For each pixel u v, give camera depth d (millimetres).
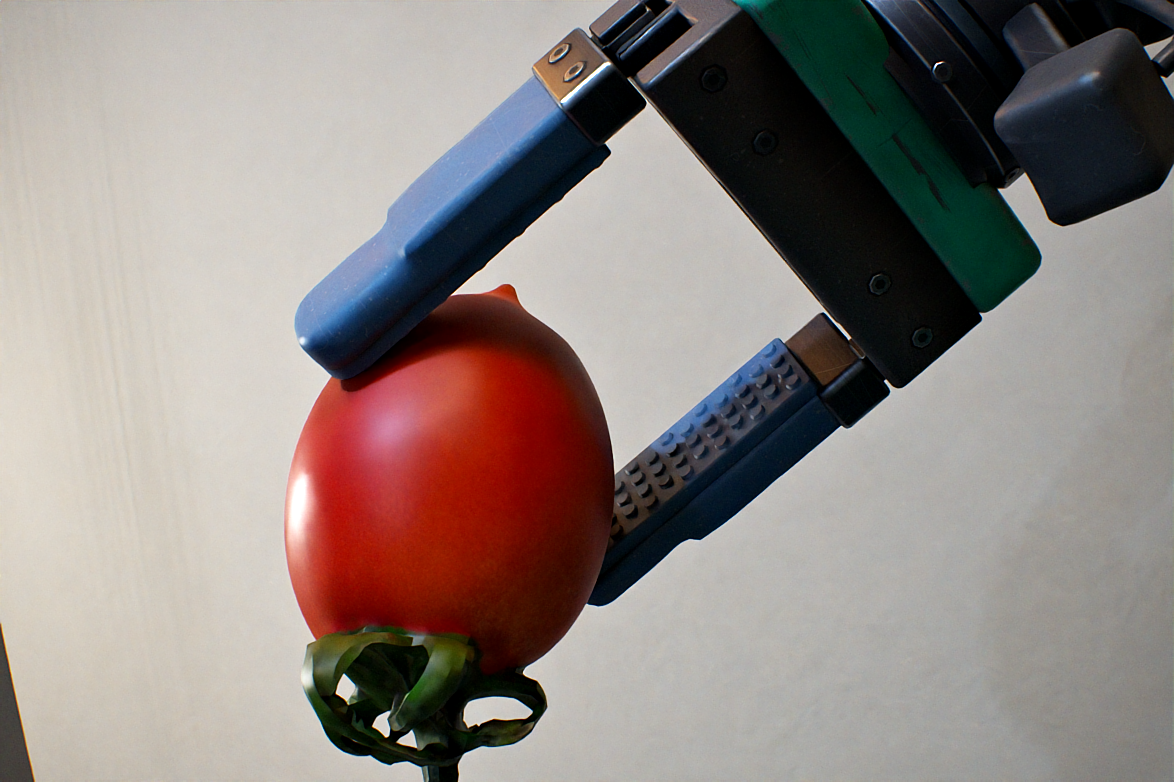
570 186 276
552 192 275
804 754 615
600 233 582
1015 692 579
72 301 671
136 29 622
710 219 566
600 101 268
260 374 648
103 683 729
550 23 565
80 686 734
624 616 624
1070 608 562
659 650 623
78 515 704
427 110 590
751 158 273
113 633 717
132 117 635
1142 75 225
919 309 296
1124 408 536
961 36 268
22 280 677
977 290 296
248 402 654
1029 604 567
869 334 295
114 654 721
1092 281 528
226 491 671
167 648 708
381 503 272
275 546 671
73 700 739
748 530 596
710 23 262
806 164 276
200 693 709
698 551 605
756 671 612
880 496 575
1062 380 541
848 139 276
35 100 649
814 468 580
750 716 618
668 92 264
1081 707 572
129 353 668
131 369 670
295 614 678
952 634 580
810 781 618
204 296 647
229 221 633
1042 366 542
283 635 683
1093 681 567
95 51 632
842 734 607
